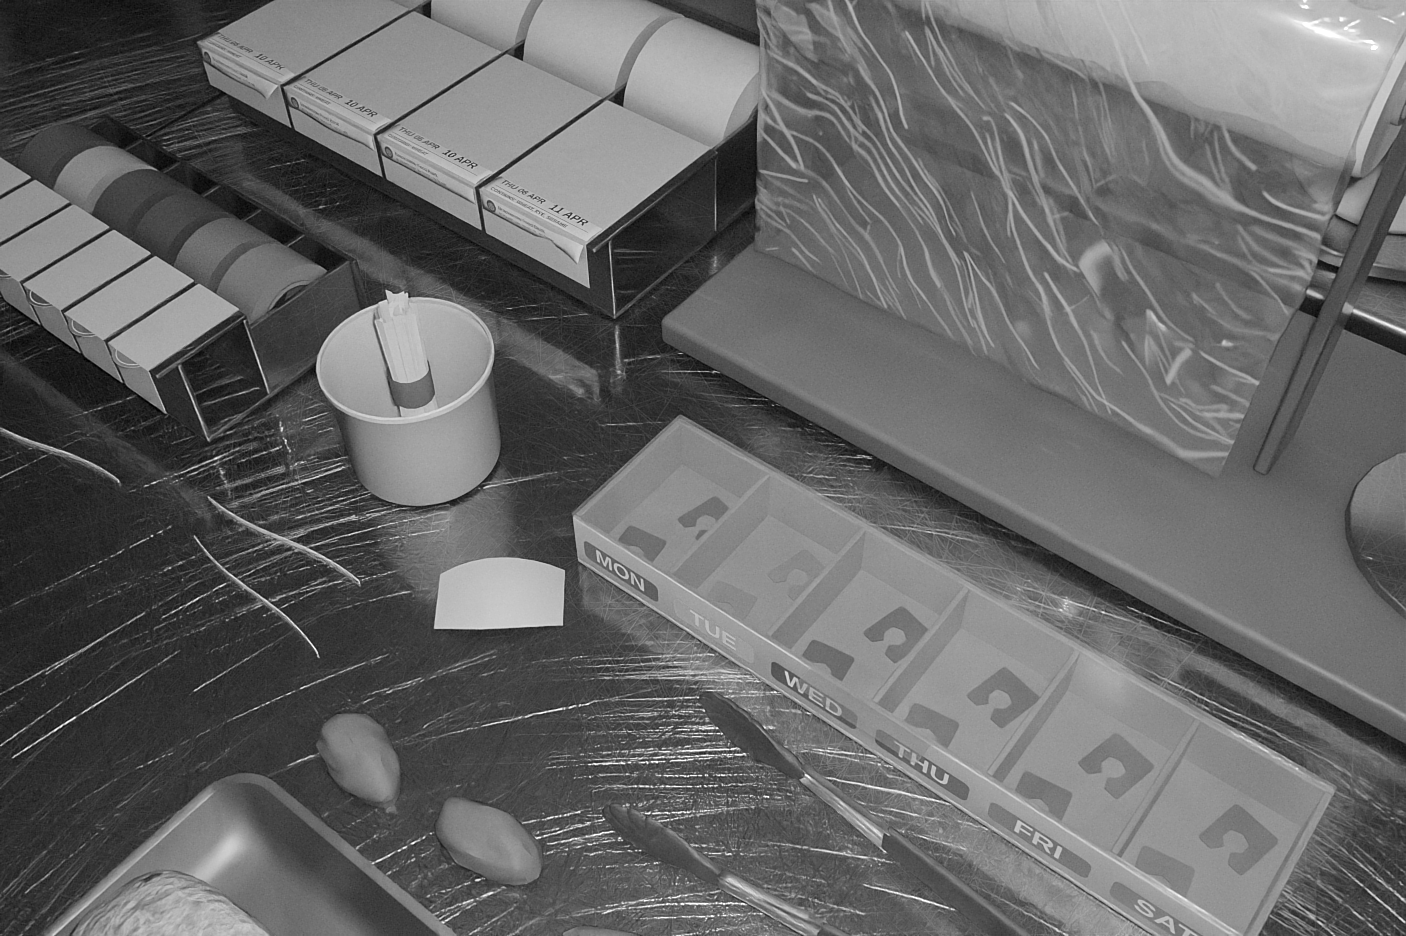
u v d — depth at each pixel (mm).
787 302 765
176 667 637
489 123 811
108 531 691
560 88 834
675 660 636
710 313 760
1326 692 607
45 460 723
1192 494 670
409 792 593
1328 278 806
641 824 553
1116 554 646
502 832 561
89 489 709
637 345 775
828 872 567
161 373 677
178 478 714
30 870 572
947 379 724
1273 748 602
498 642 644
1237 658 633
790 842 576
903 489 703
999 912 530
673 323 755
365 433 658
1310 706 616
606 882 565
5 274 726
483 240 823
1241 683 624
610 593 662
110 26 1003
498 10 871
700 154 789
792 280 777
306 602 660
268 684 630
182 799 592
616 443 726
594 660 637
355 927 550
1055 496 670
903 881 564
